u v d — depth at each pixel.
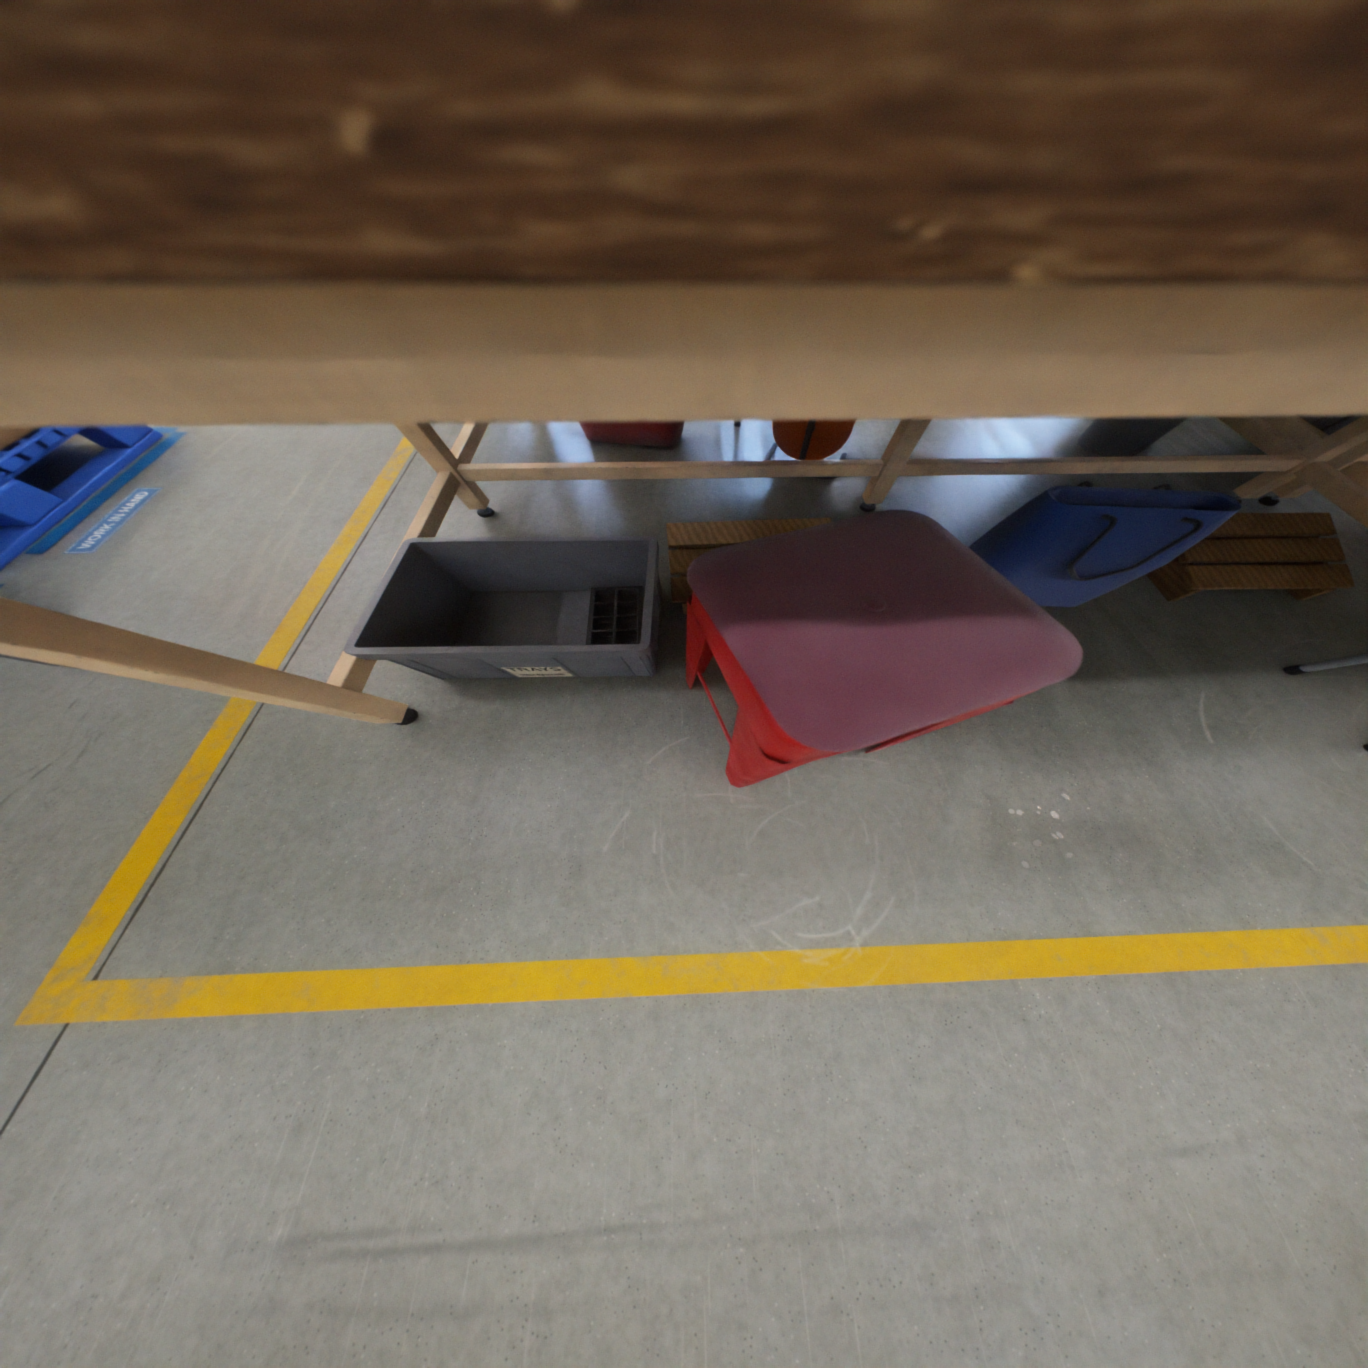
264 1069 0.497
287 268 0.067
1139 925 0.585
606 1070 0.499
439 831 0.644
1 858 0.618
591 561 0.802
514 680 0.793
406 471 1.155
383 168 0.057
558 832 0.645
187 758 0.703
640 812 0.663
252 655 0.818
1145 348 0.125
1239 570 0.863
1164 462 0.945
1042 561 0.722
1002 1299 0.412
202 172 0.056
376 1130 0.470
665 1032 0.519
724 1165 0.459
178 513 1.048
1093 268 0.070
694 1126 0.475
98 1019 0.520
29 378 0.123
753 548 0.341
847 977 0.550
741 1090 0.491
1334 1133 0.477
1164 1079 0.500
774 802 0.673
